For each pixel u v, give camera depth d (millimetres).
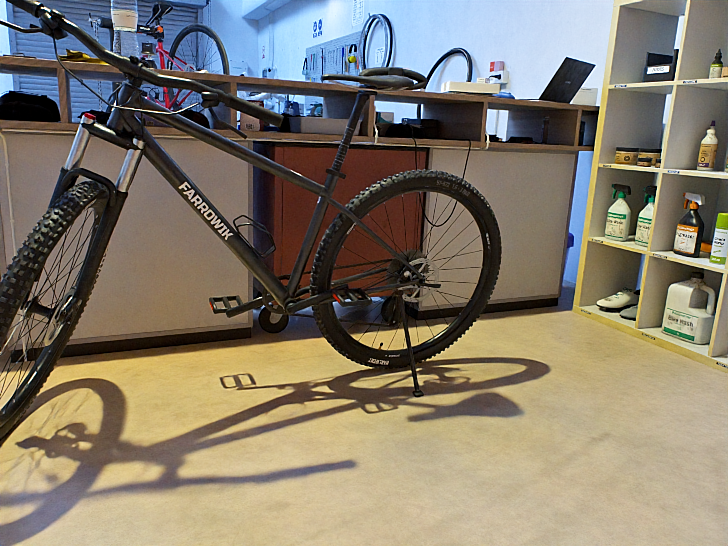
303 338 2402
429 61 4971
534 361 2274
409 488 1420
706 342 2451
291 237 2314
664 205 2502
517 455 1592
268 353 2225
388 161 2415
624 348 2468
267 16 9236
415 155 2405
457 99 2439
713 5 2354
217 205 2193
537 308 2993
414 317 2726
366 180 2393
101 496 1334
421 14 5045
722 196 2723
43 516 1258
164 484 1389
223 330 2322
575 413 1855
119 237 2075
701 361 2336
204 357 2157
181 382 1940
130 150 1457
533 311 2937
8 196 1904
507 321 2756
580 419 1816
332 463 1511
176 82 1384
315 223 1783
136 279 2132
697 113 2458
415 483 1442
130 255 2104
